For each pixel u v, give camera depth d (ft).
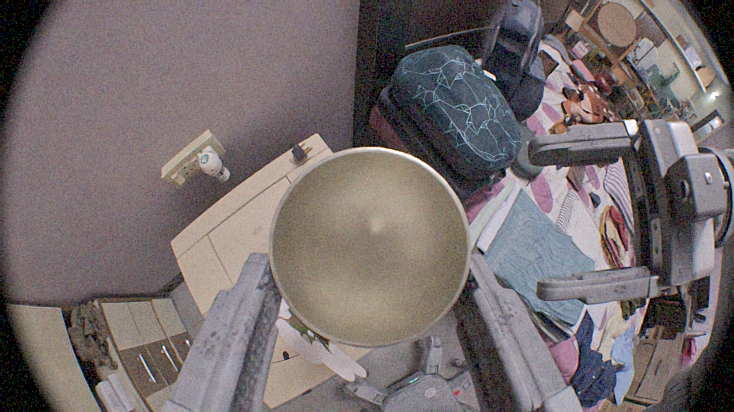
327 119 2.582
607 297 0.223
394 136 2.410
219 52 1.037
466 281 0.281
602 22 3.013
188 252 1.563
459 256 0.297
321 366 1.442
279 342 1.463
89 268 1.071
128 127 0.863
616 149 0.258
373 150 0.263
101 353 0.931
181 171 1.455
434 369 2.388
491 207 2.082
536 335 0.173
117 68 0.543
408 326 0.292
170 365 1.886
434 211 0.387
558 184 2.357
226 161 1.953
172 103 1.051
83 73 0.354
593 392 1.249
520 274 1.726
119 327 1.407
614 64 3.722
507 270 1.758
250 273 0.247
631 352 1.514
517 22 1.442
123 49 0.500
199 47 0.900
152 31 0.577
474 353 0.231
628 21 2.161
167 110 1.055
